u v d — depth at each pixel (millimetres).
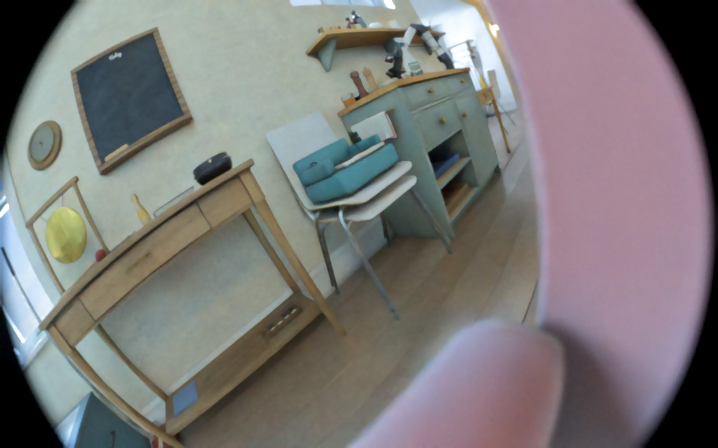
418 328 886
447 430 92
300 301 1083
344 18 1363
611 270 91
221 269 1029
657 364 55
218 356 934
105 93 601
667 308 54
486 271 966
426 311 944
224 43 931
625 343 82
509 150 2019
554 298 135
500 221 1217
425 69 1906
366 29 1192
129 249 530
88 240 634
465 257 1117
